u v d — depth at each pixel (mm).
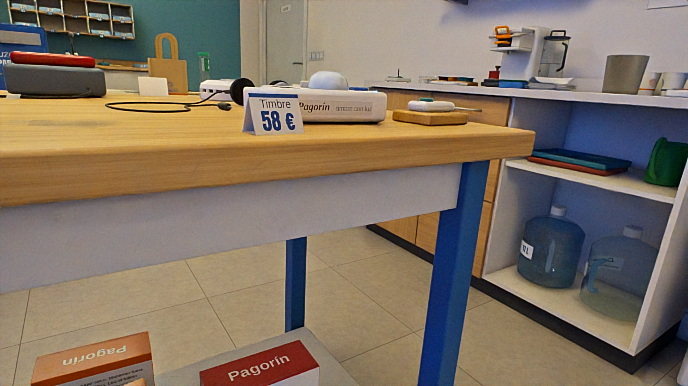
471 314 1613
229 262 1935
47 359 662
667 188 1262
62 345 1296
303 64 3764
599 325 1396
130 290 1641
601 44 1655
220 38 4372
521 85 1490
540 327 1552
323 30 3428
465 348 1400
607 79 1246
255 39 4587
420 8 2470
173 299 1594
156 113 479
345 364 1286
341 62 3256
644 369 1346
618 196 1643
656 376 1316
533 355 1384
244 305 1582
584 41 1708
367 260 2045
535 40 1633
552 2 1801
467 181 543
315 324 1486
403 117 548
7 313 1444
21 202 242
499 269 1777
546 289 1629
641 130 1549
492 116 1577
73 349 689
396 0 2639
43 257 299
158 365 1234
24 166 238
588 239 1762
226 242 380
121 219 322
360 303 1645
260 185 384
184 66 2197
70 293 1594
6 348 1268
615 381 1281
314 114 451
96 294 1597
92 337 1343
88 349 691
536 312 1579
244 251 2065
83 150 253
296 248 1054
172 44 2218
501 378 1265
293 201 409
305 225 426
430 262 2049
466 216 561
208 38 4304
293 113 376
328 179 426
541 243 1593
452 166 535
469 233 576
